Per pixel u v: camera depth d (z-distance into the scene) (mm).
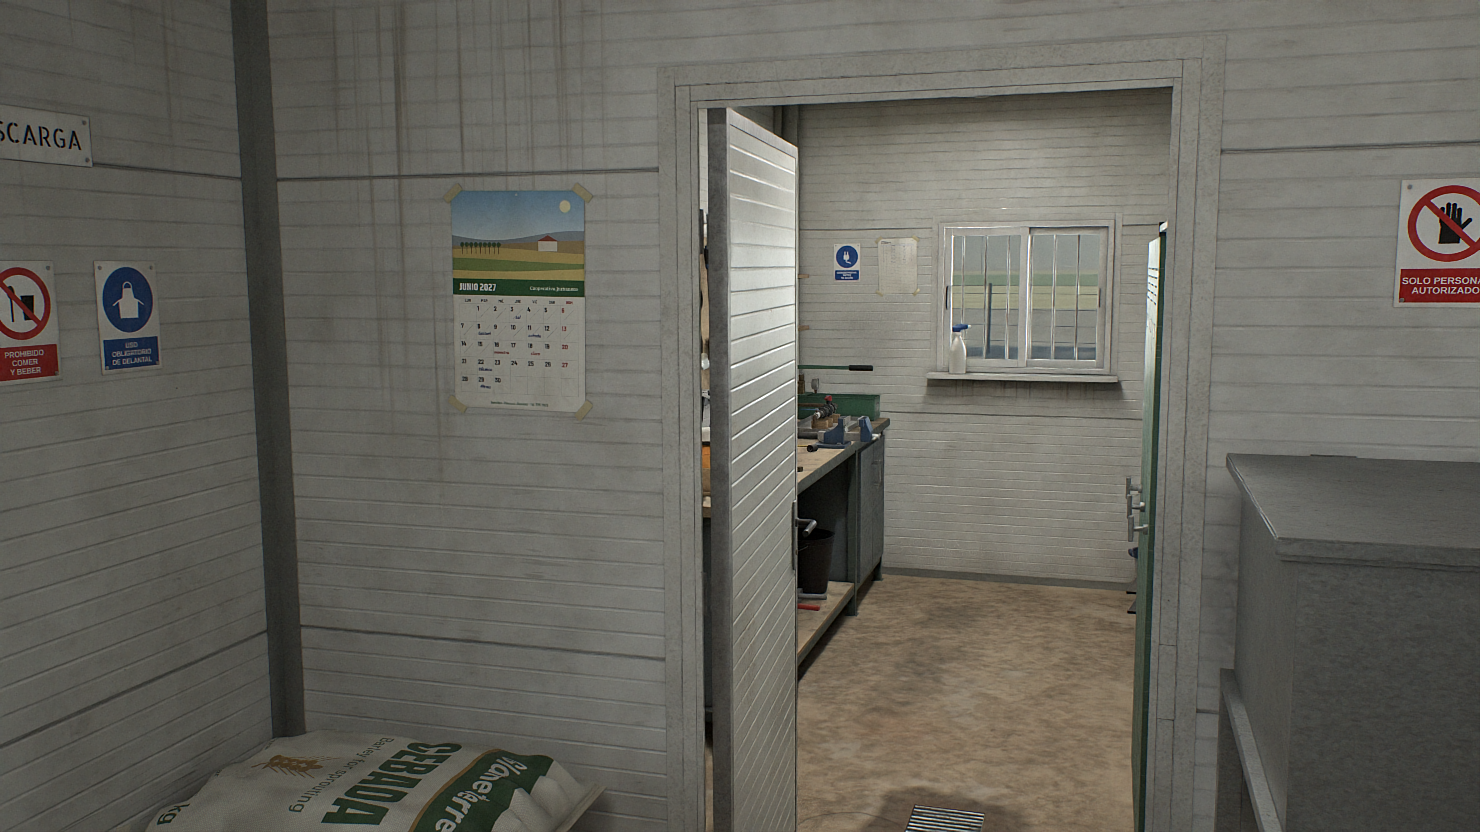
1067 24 2154
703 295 5549
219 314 2576
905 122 6526
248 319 2664
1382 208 2049
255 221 2671
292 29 2604
